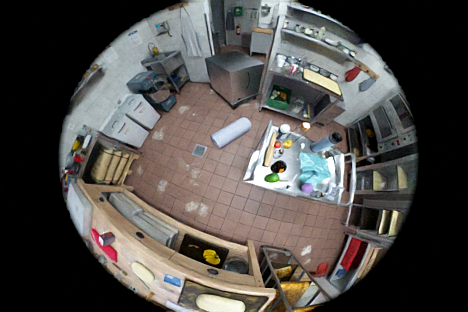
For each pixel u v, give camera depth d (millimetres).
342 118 1682
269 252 1148
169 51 1253
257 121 1752
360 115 1361
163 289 312
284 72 959
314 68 981
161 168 1473
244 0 1098
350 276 646
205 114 1780
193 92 1972
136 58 959
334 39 549
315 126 1774
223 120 1744
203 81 2048
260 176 649
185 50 1280
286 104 1454
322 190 624
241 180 1455
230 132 1467
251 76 1294
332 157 697
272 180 585
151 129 1668
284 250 1129
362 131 1296
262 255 1134
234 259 894
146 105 1320
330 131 1760
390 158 777
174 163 1504
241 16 1749
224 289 365
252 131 1690
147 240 565
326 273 940
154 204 1302
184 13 569
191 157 1537
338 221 1256
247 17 1756
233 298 335
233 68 1086
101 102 841
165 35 924
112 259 311
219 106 1840
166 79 1759
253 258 812
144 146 1578
